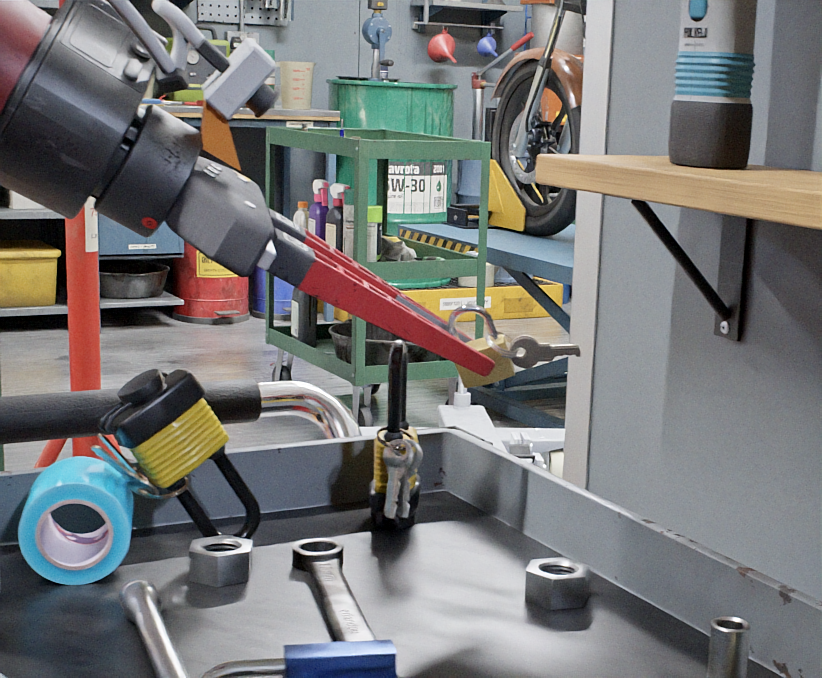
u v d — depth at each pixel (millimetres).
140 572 733
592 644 667
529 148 4762
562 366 4469
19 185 682
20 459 3933
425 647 654
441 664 636
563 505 788
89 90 668
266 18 6401
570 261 4216
